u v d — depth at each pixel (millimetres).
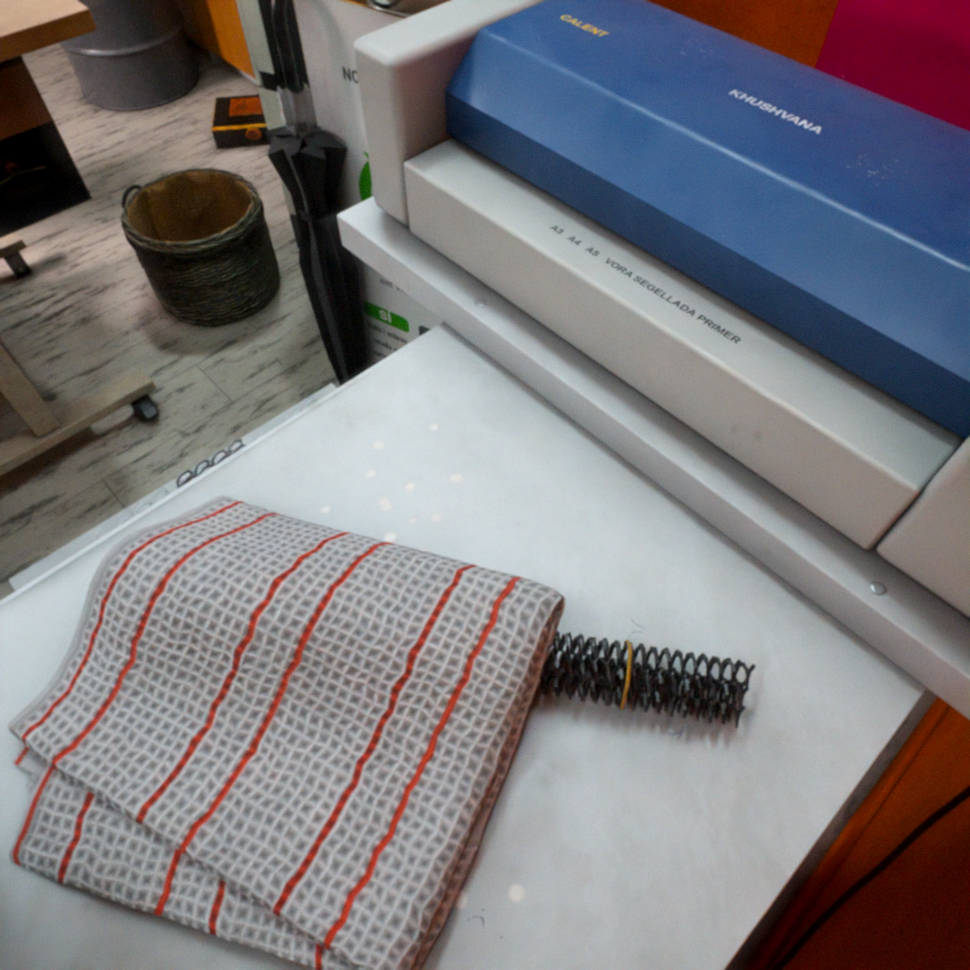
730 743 367
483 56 478
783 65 452
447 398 501
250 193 2062
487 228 474
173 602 355
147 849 328
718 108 422
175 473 1846
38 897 328
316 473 464
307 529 403
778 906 1296
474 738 334
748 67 451
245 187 2093
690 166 407
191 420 1948
